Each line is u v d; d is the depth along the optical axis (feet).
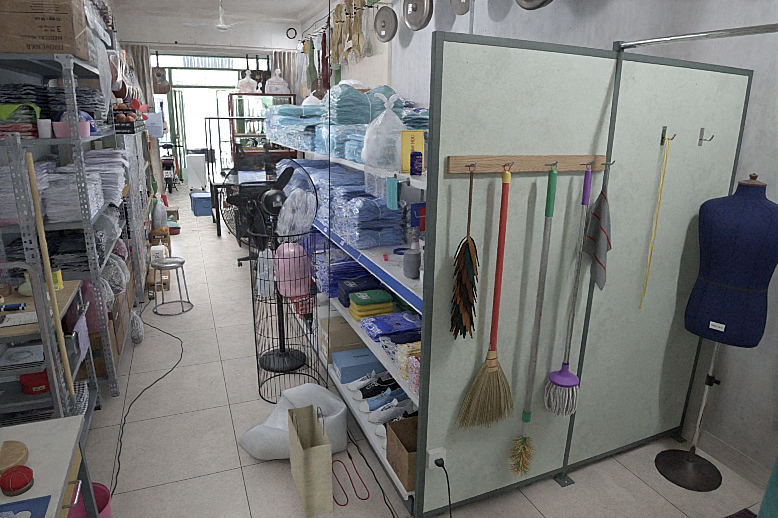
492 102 5.502
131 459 8.004
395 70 19.077
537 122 5.809
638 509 7.162
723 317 6.909
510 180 5.873
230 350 11.927
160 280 15.734
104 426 8.831
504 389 6.463
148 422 9.014
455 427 6.574
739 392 7.782
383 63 19.641
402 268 8.919
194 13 29.372
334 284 10.847
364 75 21.905
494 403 6.464
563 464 7.696
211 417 9.248
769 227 6.354
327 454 6.794
